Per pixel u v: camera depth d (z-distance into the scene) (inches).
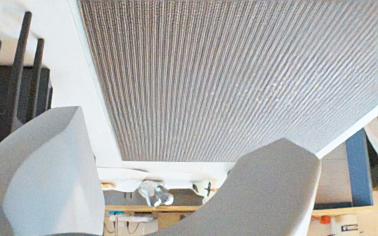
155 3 10.12
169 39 11.80
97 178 7.52
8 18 10.53
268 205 4.27
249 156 5.12
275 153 5.26
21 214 4.77
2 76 12.76
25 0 9.84
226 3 10.17
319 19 10.80
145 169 27.24
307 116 17.92
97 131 19.69
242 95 15.63
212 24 11.06
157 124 18.56
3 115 9.12
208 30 11.35
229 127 19.15
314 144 22.14
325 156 115.89
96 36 11.50
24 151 5.13
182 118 17.93
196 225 3.97
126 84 14.60
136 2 10.06
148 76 14.03
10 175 4.65
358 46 12.11
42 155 5.32
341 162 115.49
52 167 5.57
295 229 4.05
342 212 96.36
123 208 90.30
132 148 22.17
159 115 17.55
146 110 16.95
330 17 10.69
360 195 104.96
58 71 13.66
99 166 26.41
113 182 31.09
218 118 17.96
